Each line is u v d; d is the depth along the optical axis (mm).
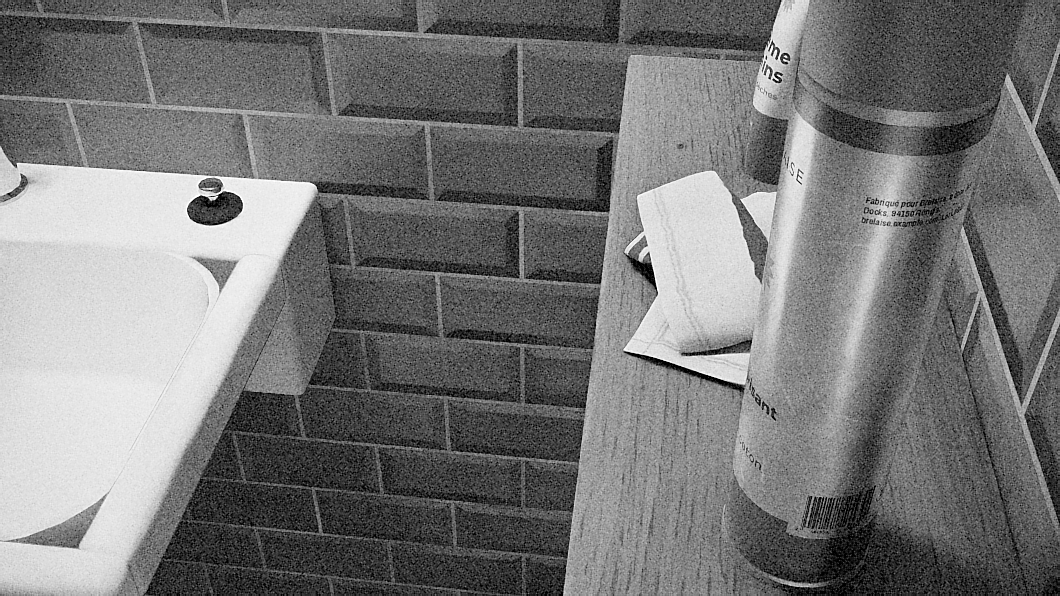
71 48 868
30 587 599
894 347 309
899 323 303
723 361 463
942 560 386
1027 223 409
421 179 904
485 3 802
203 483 1181
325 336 970
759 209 513
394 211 927
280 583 1277
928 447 429
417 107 862
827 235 290
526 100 847
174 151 917
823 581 374
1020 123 426
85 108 902
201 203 874
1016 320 413
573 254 932
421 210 923
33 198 894
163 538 659
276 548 1236
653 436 434
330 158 902
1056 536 360
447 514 1163
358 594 1271
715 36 795
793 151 291
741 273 477
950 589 377
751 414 349
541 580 1213
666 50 807
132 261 850
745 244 488
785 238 305
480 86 844
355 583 1259
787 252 305
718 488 412
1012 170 431
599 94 836
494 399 1050
